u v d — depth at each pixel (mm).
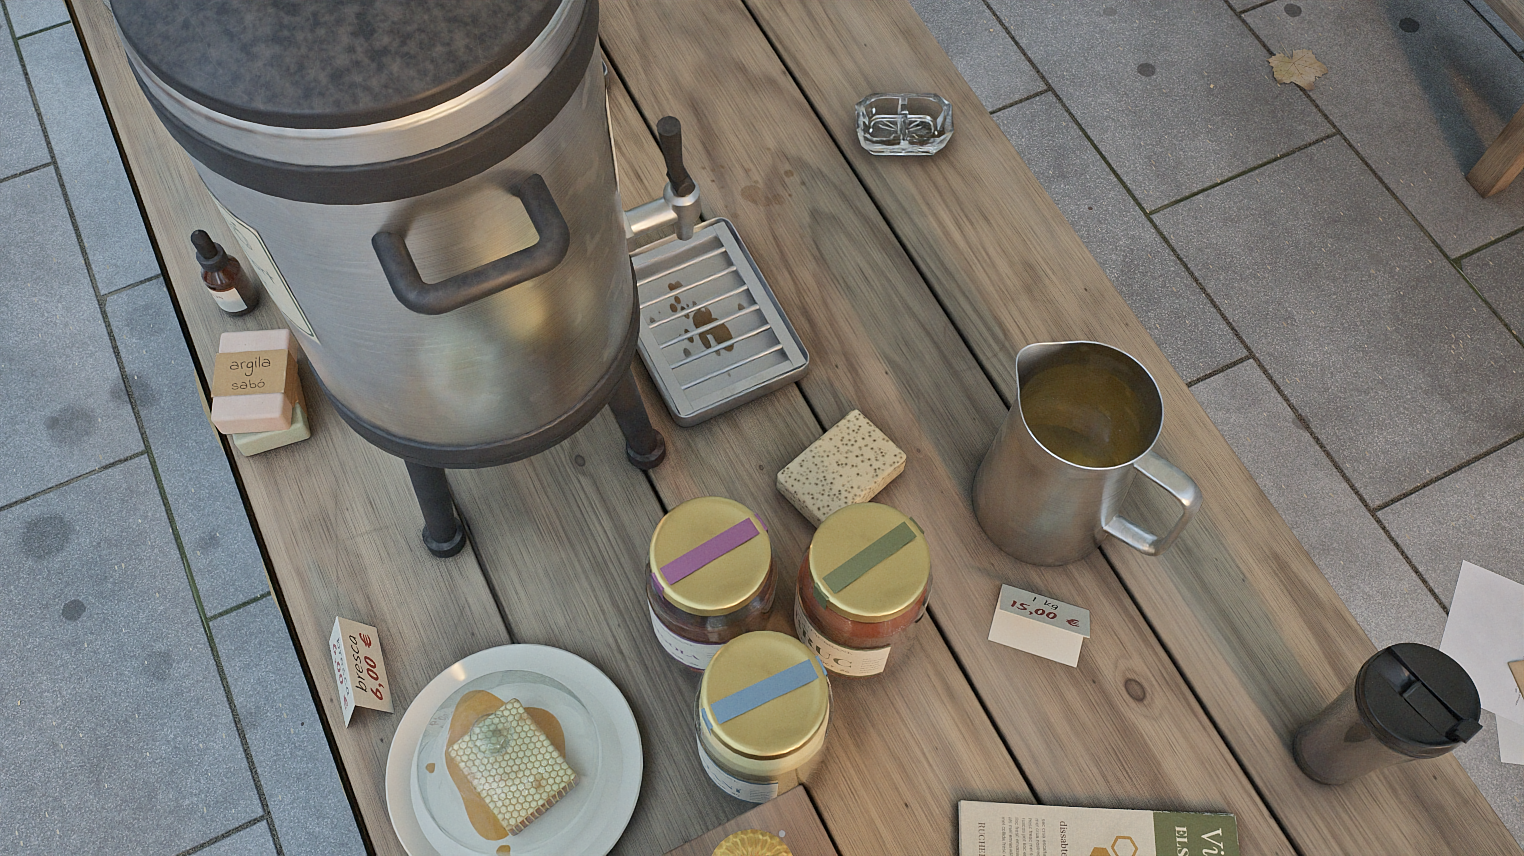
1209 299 2145
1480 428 2045
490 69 625
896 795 977
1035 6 2420
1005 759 990
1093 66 2358
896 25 1310
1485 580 1933
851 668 968
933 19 2402
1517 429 2045
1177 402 1126
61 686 1835
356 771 979
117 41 1287
